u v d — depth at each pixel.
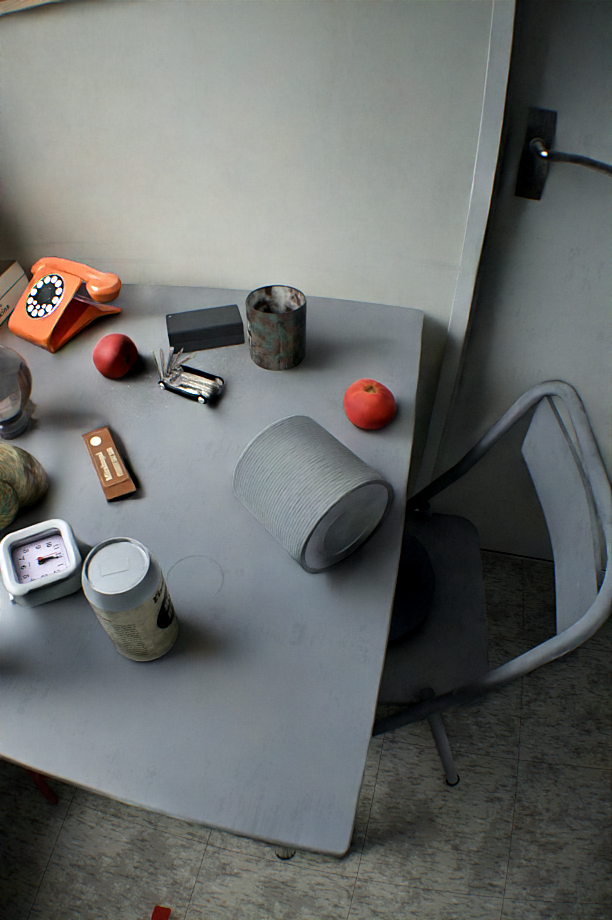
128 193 0.878
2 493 0.598
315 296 0.922
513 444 1.157
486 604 1.365
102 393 0.785
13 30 0.666
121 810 1.098
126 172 0.848
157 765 0.464
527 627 1.315
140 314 0.915
